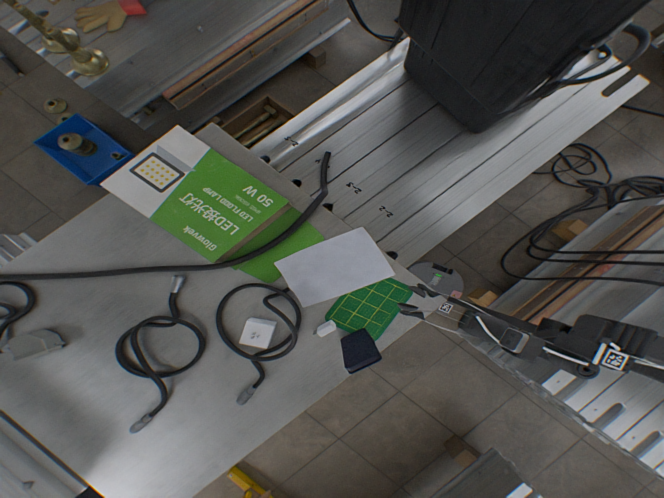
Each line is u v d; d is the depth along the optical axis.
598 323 0.338
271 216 0.652
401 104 0.840
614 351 0.317
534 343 0.343
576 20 0.373
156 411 0.604
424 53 0.725
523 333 0.354
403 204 0.816
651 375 0.439
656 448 0.720
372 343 0.517
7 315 0.621
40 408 0.619
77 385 0.623
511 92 0.548
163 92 1.025
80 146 1.301
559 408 1.093
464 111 0.775
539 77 0.481
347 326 0.633
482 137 0.834
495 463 1.144
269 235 0.648
